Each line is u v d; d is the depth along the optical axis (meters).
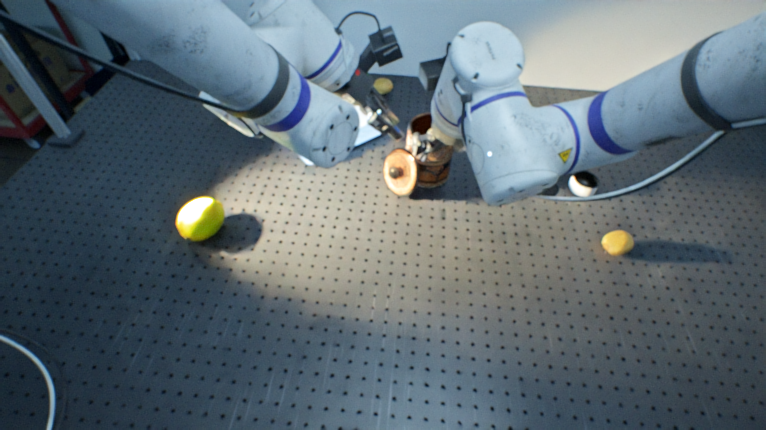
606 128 0.488
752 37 0.329
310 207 0.878
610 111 0.477
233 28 0.389
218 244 0.806
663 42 1.098
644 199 0.927
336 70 0.665
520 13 1.075
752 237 0.863
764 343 0.705
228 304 0.721
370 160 0.983
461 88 0.538
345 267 0.780
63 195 0.877
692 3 1.019
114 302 0.716
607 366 0.670
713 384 0.656
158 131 1.029
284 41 0.602
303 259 0.789
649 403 0.634
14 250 0.781
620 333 0.709
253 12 0.602
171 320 0.698
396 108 1.128
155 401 0.612
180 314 0.706
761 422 0.620
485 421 0.609
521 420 0.612
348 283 0.757
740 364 0.679
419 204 0.894
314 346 0.676
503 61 0.520
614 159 0.567
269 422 0.599
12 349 0.656
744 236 0.864
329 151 0.558
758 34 0.324
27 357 0.649
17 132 1.918
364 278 0.766
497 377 0.653
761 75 0.326
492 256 0.808
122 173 0.927
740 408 0.633
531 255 0.820
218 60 0.385
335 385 0.636
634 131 0.458
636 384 0.652
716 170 1.001
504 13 1.079
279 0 0.579
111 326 0.687
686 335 0.711
